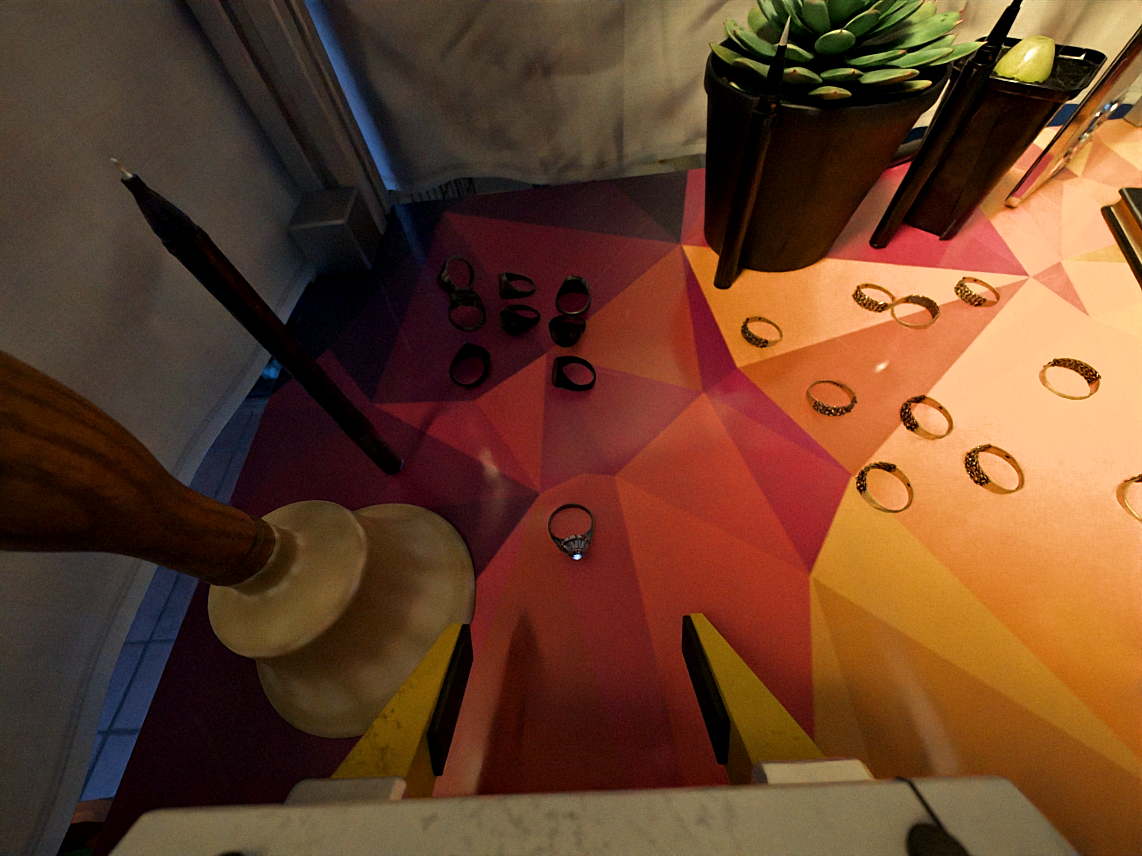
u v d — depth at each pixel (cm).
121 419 17.7
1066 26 28.8
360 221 27.5
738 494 18.1
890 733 13.5
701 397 21.0
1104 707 13.4
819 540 16.9
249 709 15.1
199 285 20.6
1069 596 15.2
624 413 20.8
